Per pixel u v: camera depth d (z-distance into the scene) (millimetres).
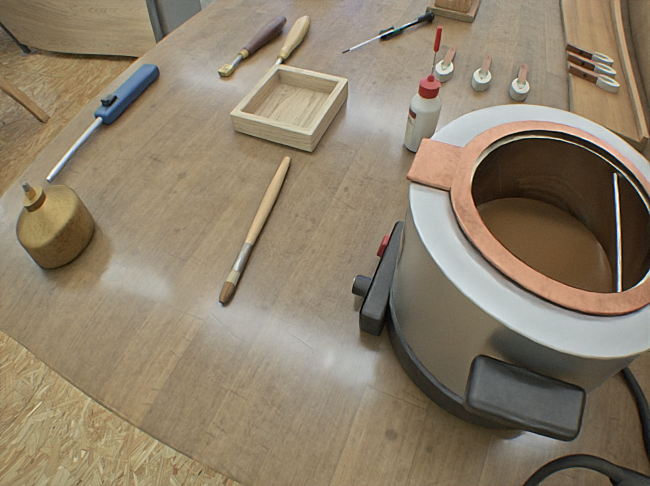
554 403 151
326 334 285
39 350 276
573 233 232
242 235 337
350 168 382
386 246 295
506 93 451
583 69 453
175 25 2011
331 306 297
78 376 266
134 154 397
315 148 399
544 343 142
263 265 319
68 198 310
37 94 2024
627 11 628
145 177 378
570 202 234
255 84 464
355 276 312
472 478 230
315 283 309
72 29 1999
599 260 220
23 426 1006
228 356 276
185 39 535
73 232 309
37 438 988
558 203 239
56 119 1848
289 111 427
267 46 514
